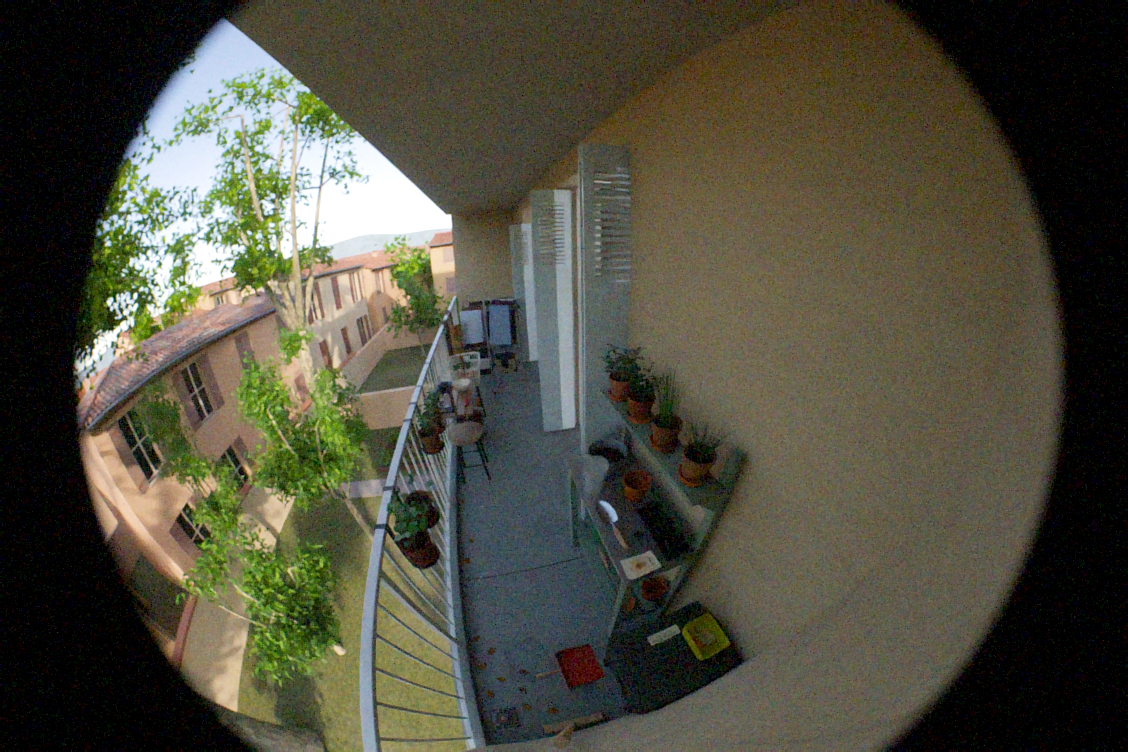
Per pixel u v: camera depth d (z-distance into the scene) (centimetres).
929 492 22.6
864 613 14.9
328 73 35.8
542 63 62.5
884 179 24.3
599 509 116.5
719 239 71.9
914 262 24.3
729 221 66.4
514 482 235.5
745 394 72.8
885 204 26.2
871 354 36.6
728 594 78.4
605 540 102.5
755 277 63.0
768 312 61.3
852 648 9.9
